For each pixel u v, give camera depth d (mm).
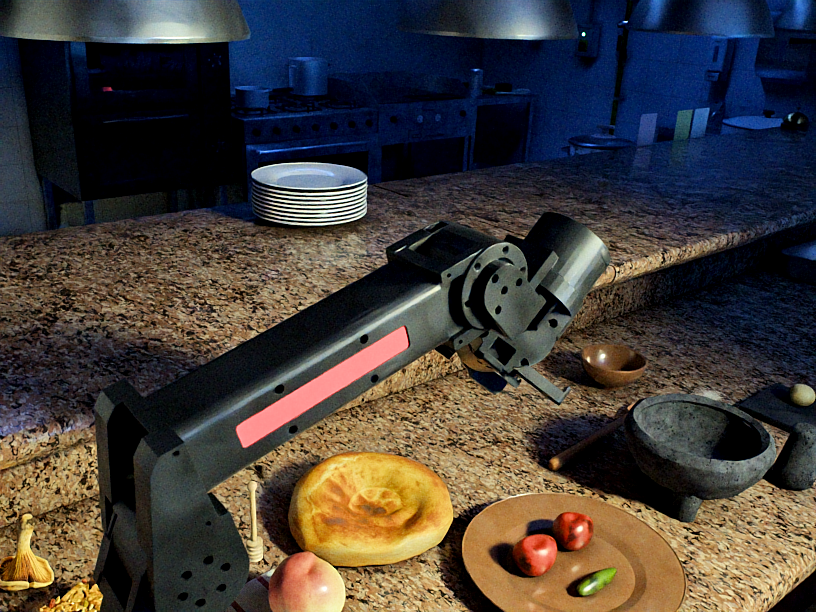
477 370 665
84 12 879
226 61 4004
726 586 968
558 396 677
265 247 1227
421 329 496
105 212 4655
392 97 5124
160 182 3990
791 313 1829
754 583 975
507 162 6103
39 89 3959
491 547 997
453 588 946
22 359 841
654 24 1725
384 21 5433
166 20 906
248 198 4369
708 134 4393
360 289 501
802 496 1151
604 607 917
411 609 912
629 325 1725
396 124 4875
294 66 4833
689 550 1029
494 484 1149
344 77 5319
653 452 1052
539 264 553
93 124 3693
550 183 1718
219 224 1333
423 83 5567
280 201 1288
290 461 1184
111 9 883
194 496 412
